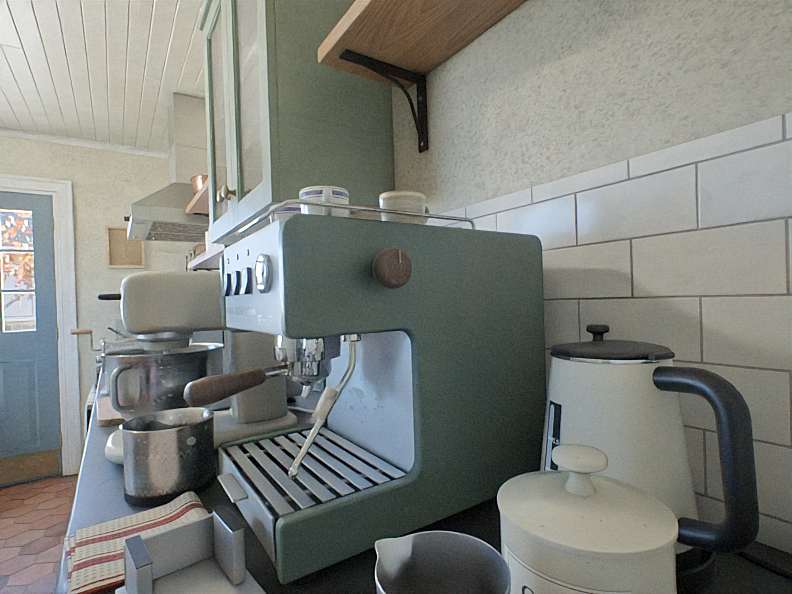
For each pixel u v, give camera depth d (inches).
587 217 23.87
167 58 82.38
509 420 22.04
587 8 23.86
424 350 18.94
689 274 19.73
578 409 16.68
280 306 16.11
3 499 104.51
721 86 18.77
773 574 15.89
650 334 21.25
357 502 16.93
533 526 10.85
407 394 19.77
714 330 18.97
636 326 21.81
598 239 23.37
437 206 35.33
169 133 102.60
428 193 36.27
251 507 18.03
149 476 22.86
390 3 26.97
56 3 66.77
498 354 21.63
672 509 15.39
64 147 119.26
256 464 24.68
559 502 11.40
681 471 15.80
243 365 33.27
